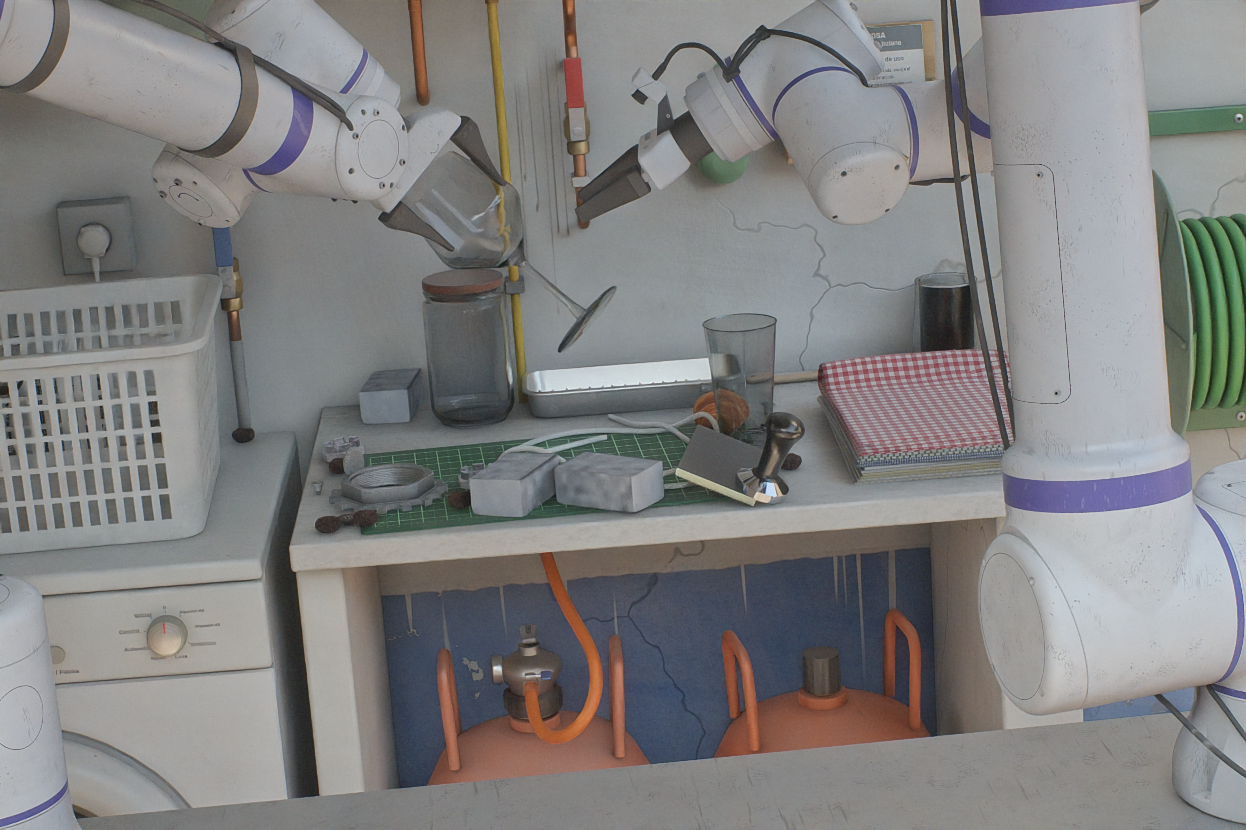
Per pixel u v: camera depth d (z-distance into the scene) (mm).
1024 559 2226
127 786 2831
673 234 3312
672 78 3261
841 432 3004
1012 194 2204
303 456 3364
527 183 3287
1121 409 2201
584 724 3045
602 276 3322
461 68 3246
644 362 3312
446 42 3237
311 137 2483
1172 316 3057
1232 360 3070
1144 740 2506
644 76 2798
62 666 2828
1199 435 3411
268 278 3303
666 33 3246
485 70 3248
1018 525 2247
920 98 2715
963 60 2657
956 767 2475
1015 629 2260
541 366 3348
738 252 3321
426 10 3226
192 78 2360
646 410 3227
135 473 2859
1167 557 2218
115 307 3139
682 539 2827
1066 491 2205
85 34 2261
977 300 2321
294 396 3344
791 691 3477
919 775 2464
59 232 3236
